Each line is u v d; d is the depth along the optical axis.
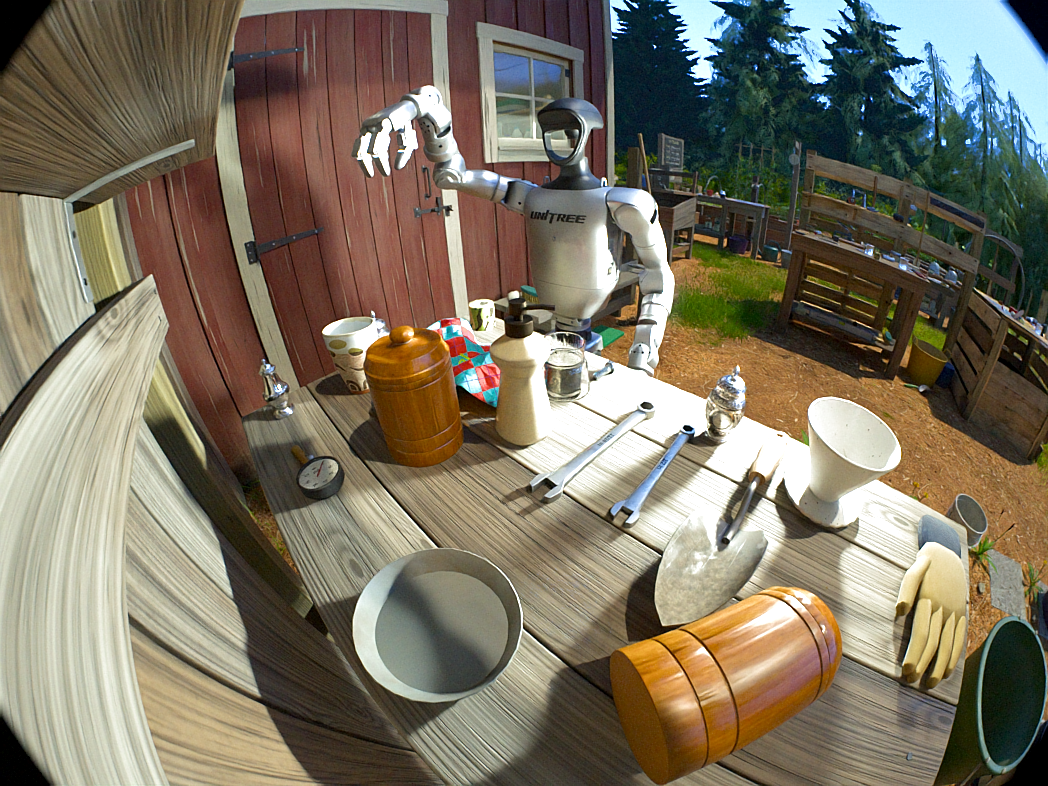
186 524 0.269
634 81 12.258
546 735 0.194
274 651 0.292
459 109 1.514
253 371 1.334
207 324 1.102
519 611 0.261
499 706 0.214
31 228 0.067
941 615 0.164
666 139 5.510
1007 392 1.179
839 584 0.255
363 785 0.200
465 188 0.748
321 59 0.946
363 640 0.241
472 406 0.533
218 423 1.270
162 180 0.751
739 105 10.712
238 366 1.274
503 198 0.829
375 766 0.263
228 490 0.530
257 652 0.249
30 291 0.076
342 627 0.262
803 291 3.186
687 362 2.320
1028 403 0.998
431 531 0.356
